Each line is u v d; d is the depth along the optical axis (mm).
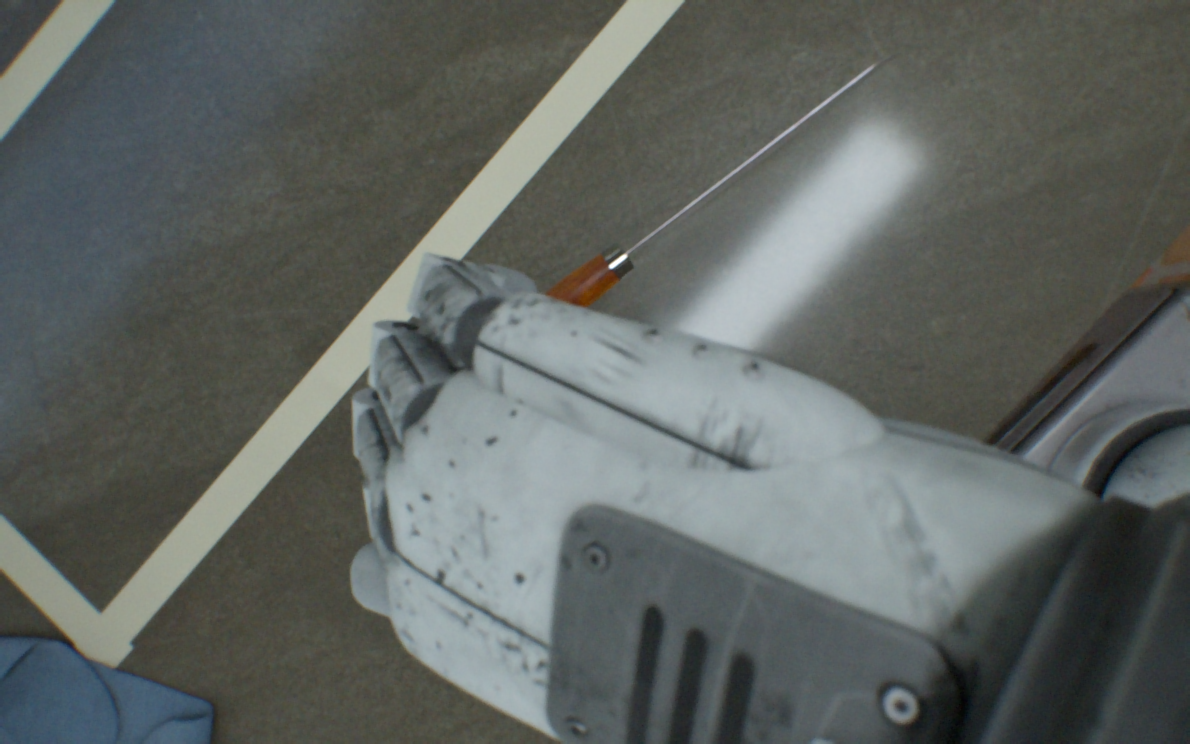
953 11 370
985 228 370
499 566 72
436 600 81
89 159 407
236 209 401
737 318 380
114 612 409
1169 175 363
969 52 370
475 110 390
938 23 371
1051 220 368
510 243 389
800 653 52
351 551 398
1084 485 471
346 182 396
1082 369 541
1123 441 468
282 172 399
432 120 392
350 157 395
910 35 372
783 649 53
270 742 403
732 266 380
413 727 397
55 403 411
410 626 87
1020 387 370
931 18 371
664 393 66
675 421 65
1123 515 50
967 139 370
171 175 404
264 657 403
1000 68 368
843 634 51
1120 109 364
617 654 63
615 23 383
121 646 409
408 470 80
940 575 51
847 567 54
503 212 389
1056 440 511
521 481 70
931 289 373
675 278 383
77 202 408
